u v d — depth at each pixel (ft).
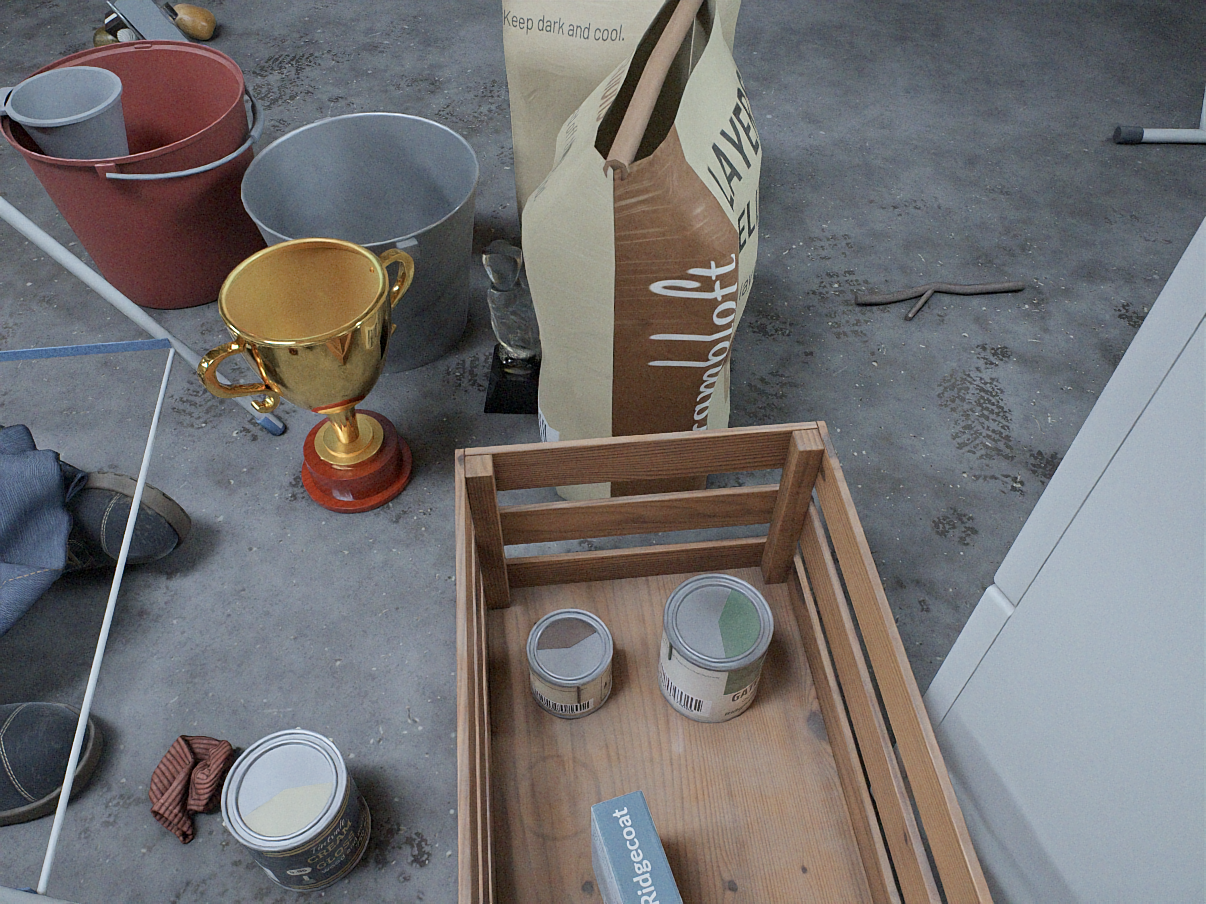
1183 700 1.708
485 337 4.473
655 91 2.733
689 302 2.904
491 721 3.194
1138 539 1.687
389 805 3.046
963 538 3.737
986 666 2.245
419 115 5.745
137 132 4.725
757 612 3.041
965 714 2.397
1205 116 5.511
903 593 3.572
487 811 2.839
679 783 3.060
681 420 3.322
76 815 3.020
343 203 4.435
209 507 3.816
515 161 4.377
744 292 3.404
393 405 4.186
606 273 2.824
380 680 3.329
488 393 4.107
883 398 4.229
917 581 3.606
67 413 4.144
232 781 2.715
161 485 3.888
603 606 3.485
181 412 4.152
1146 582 1.702
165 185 4.037
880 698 3.295
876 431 4.101
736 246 2.888
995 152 5.516
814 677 3.280
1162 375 1.526
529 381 4.042
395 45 6.310
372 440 3.774
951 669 2.382
